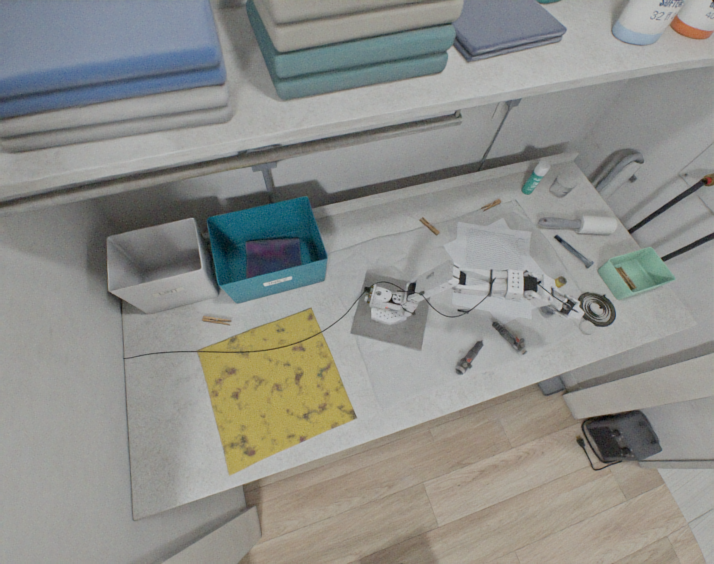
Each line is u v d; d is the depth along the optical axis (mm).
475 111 1046
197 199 1018
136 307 910
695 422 1347
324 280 958
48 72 397
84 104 443
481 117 1075
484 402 1738
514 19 612
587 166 1351
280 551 1447
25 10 445
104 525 630
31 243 642
